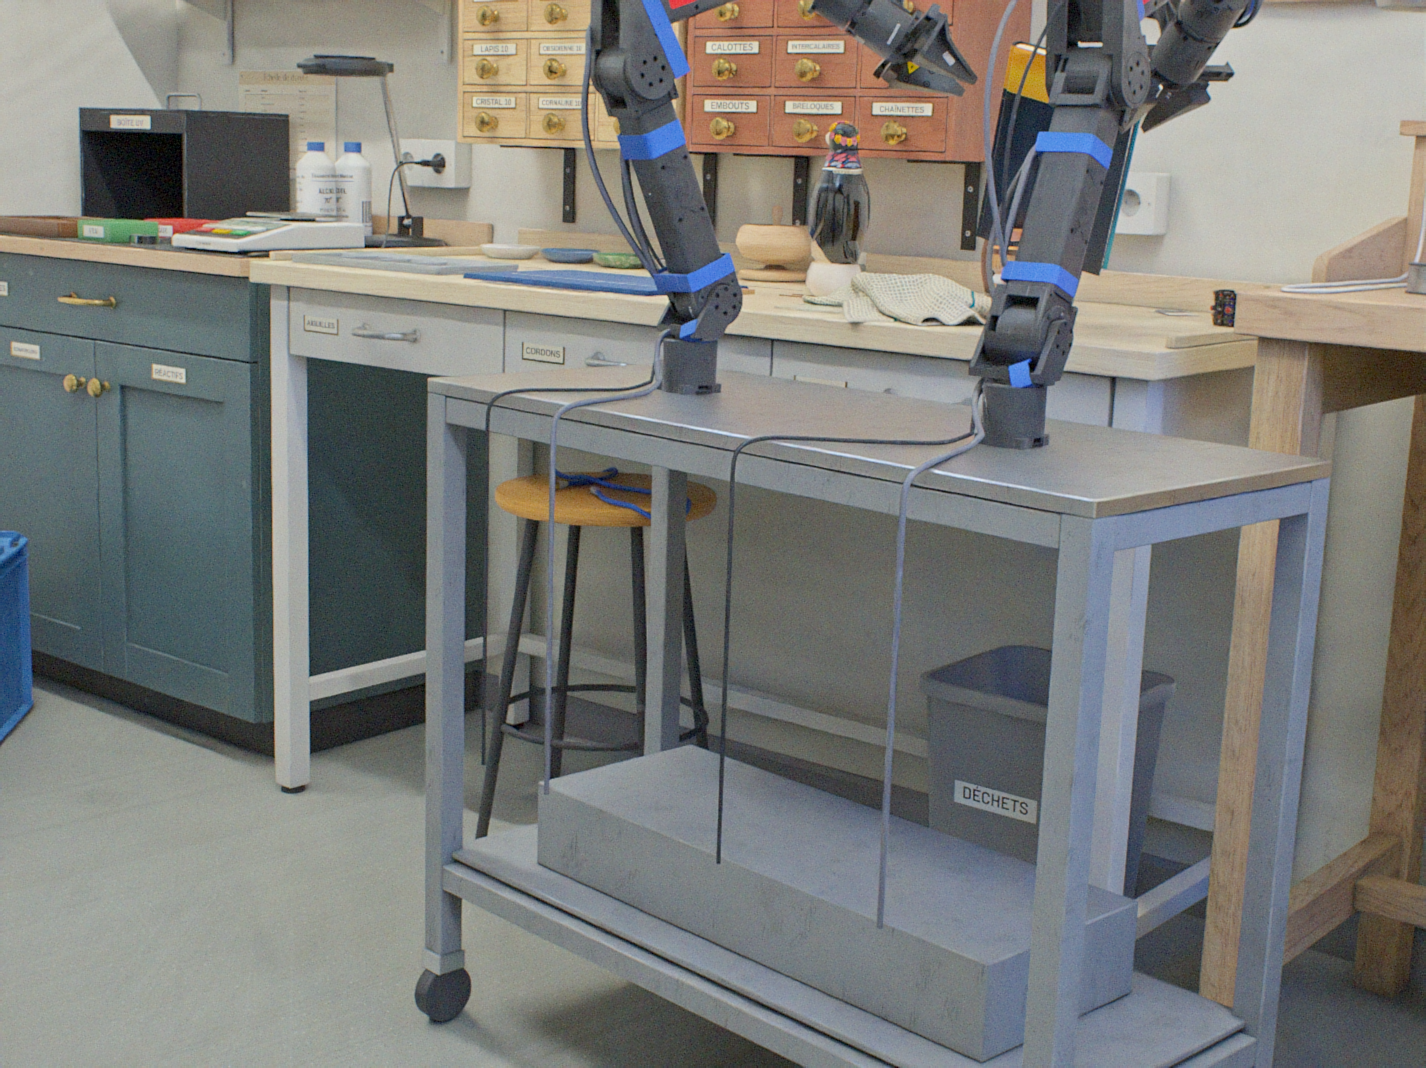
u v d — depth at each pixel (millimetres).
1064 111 1870
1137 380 2106
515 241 3477
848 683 3135
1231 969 2123
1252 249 2608
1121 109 1872
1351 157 2506
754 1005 1963
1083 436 1937
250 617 3224
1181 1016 1938
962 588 2973
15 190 3789
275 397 3048
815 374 2380
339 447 3308
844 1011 1924
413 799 3161
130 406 3377
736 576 3254
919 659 3041
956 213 2892
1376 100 2476
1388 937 2516
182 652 3374
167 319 3263
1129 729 2192
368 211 3595
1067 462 1765
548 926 2173
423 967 2520
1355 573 2576
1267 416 2014
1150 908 2327
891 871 2027
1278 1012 2473
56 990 2411
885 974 1898
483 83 3207
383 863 2877
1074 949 1662
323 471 3289
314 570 3306
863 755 3135
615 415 1990
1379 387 2218
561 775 3309
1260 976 1916
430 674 2283
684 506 2493
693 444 1914
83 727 3477
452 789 2305
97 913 2653
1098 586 1596
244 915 2666
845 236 2586
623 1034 2350
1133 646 2167
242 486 3192
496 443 3576
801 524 3153
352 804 3127
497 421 2137
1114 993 1965
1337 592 2595
